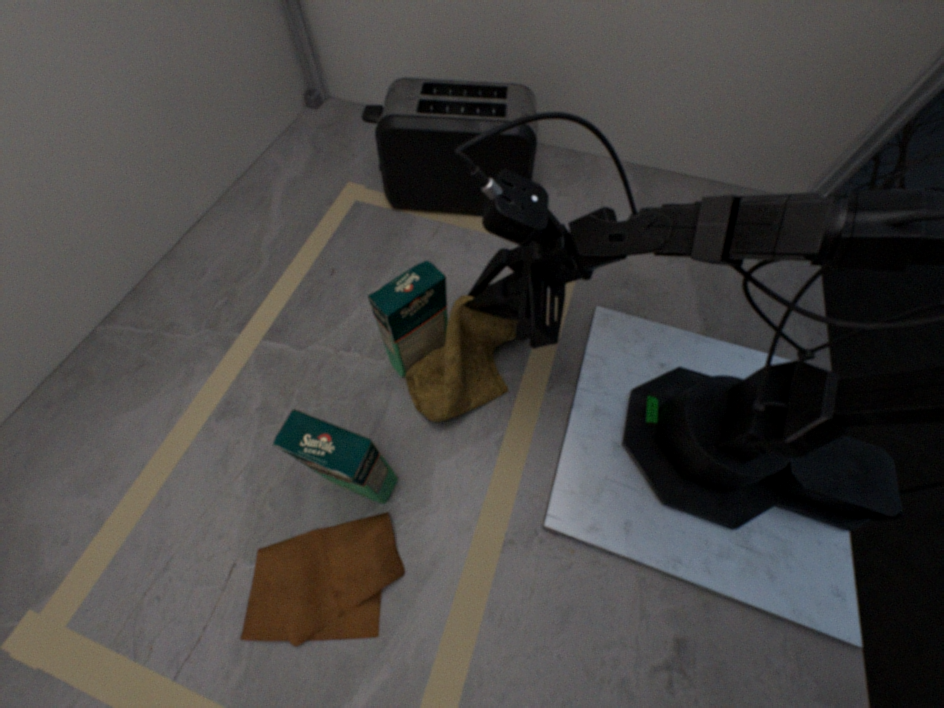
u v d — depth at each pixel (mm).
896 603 1069
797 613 437
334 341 622
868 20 556
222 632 440
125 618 447
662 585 463
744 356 593
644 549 467
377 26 782
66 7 489
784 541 472
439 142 629
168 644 435
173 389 582
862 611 1060
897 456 1259
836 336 1474
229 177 785
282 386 584
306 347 617
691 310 653
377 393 579
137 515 498
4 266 507
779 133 701
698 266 698
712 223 263
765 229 243
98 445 541
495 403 572
